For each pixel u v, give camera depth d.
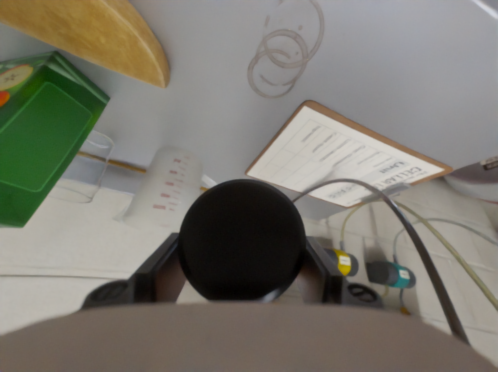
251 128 0.338
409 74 0.247
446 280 0.852
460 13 0.204
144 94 0.302
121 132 0.381
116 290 0.073
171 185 0.358
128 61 0.233
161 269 0.084
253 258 0.099
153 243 0.468
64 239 0.414
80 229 0.428
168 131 0.365
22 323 0.363
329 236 0.695
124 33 0.212
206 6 0.207
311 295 0.098
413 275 0.673
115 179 0.474
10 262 0.381
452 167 0.387
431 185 1.110
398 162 0.378
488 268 1.001
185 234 0.102
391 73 0.247
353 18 0.206
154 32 0.232
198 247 0.100
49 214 0.420
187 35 0.230
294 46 0.228
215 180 0.505
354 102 0.281
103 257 0.425
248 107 0.302
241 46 0.233
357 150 0.357
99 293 0.074
